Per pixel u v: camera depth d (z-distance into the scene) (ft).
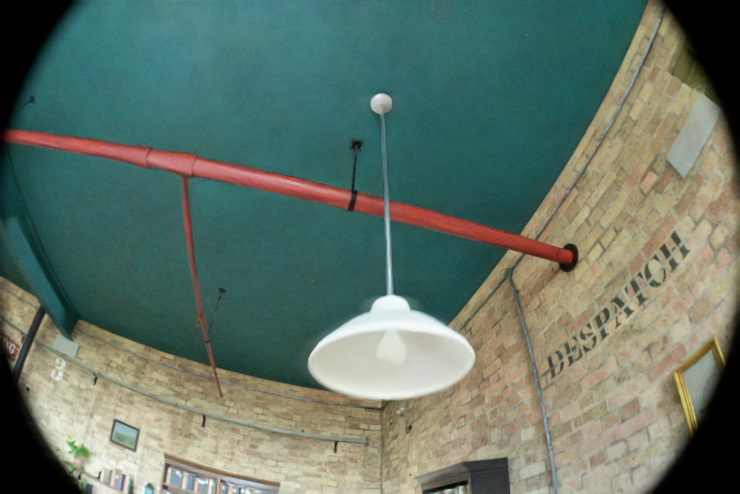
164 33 3.892
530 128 5.076
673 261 2.888
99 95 4.430
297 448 10.462
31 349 8.195
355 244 6.995
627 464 2.546
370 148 5.496
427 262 7.332
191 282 8.049
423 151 5.508
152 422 9.131
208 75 4.509
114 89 4.413
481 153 5.480
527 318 5.840
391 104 4.881
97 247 7.266
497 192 6.022
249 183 4.045
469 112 4.977
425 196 6.142
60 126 4.697
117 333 10.754
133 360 10.450
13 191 5.548
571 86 4.445
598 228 4.456
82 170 5.544
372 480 10.243
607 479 2.730
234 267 7.575
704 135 2.378
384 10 3.924
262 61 4.429
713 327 2.047
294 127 5.229
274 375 11.726
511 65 4.359
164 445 8.728
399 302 2.188
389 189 6.055
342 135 5.336
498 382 6.117
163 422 9.329
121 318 9.821
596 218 4.534
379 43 4.278
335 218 6.533
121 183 5.866
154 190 6.031
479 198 6.133
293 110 5.021
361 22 4.058
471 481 4.522
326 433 11.202
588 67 4.152
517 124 5.050
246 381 11.738
